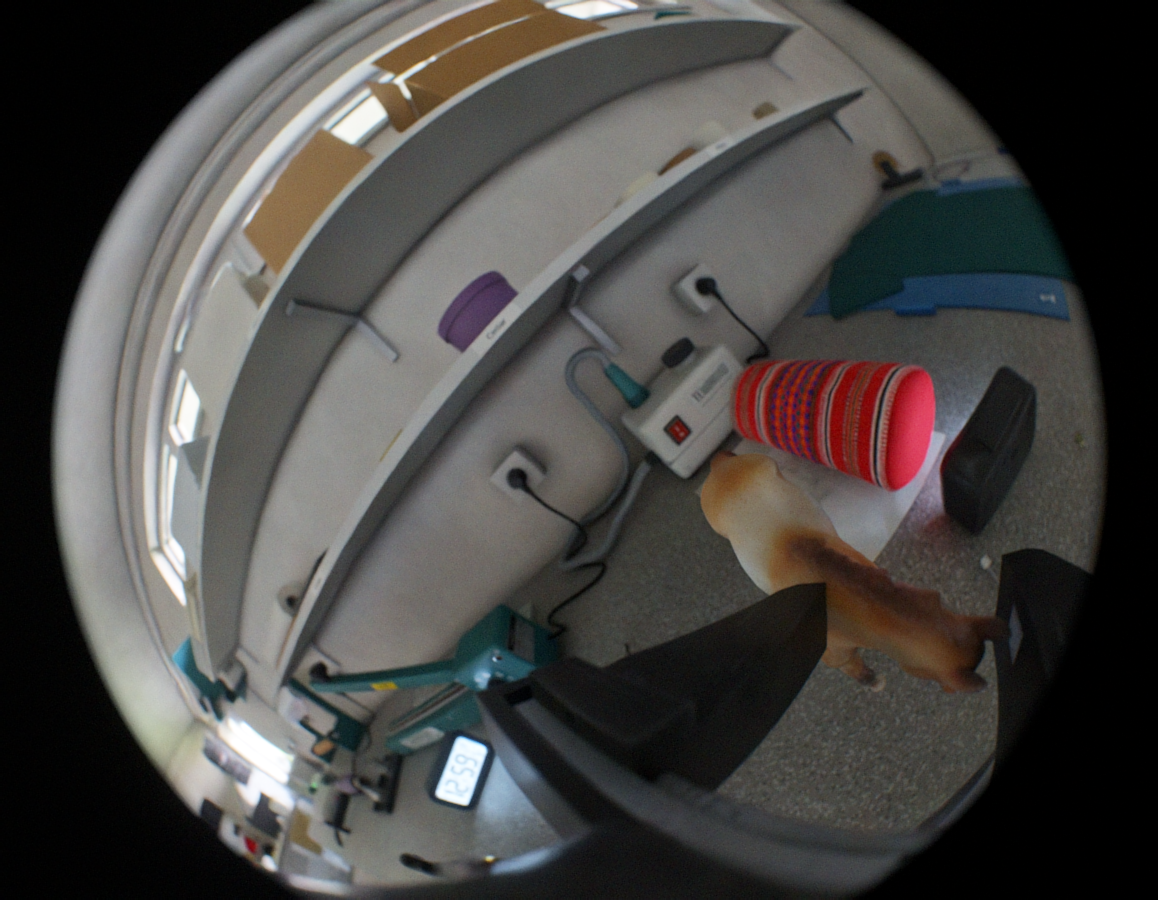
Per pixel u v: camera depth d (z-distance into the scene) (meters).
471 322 0.386
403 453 0.362
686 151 0.386
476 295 0.377
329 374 0.549
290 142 0.358
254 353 0.309
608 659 0.358
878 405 0.177
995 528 0.091
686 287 0.541
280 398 0.451
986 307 0.135
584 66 0.275
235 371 0.292
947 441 0.169
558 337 0.591
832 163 0.495
